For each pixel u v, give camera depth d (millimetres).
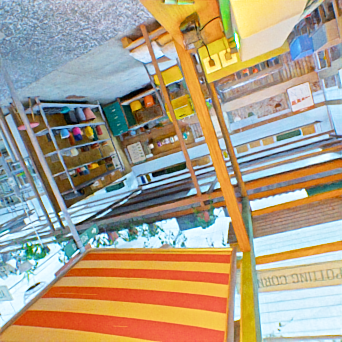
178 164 6296
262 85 5747
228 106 5969
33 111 4092
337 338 1809
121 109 5944
